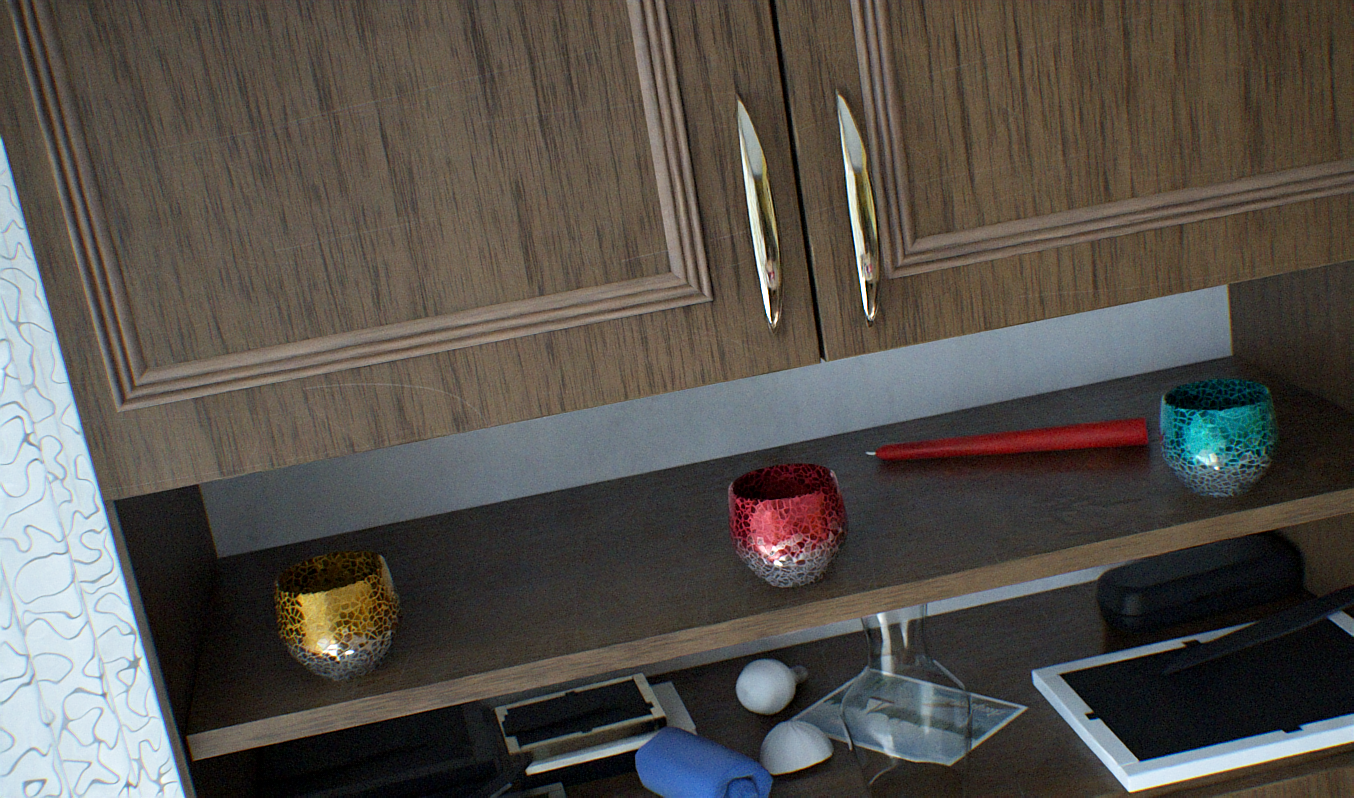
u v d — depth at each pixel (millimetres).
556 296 1019
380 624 1113
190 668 1159
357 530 1401
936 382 1461
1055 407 1437
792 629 1139
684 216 1016
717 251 1031
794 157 1032
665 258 1026
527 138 993
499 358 1024
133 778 900
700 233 1020
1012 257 1065
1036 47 1032
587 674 1122
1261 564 1431
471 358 1021
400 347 1009
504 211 1002
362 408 1018
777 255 1009
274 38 953
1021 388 1476
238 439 1010
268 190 975
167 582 1141
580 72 988
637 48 988
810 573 1154
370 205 987
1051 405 1444
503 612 1197
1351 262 1282
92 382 986
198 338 990
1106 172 1061
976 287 1066
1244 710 1258
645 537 1293
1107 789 1208
